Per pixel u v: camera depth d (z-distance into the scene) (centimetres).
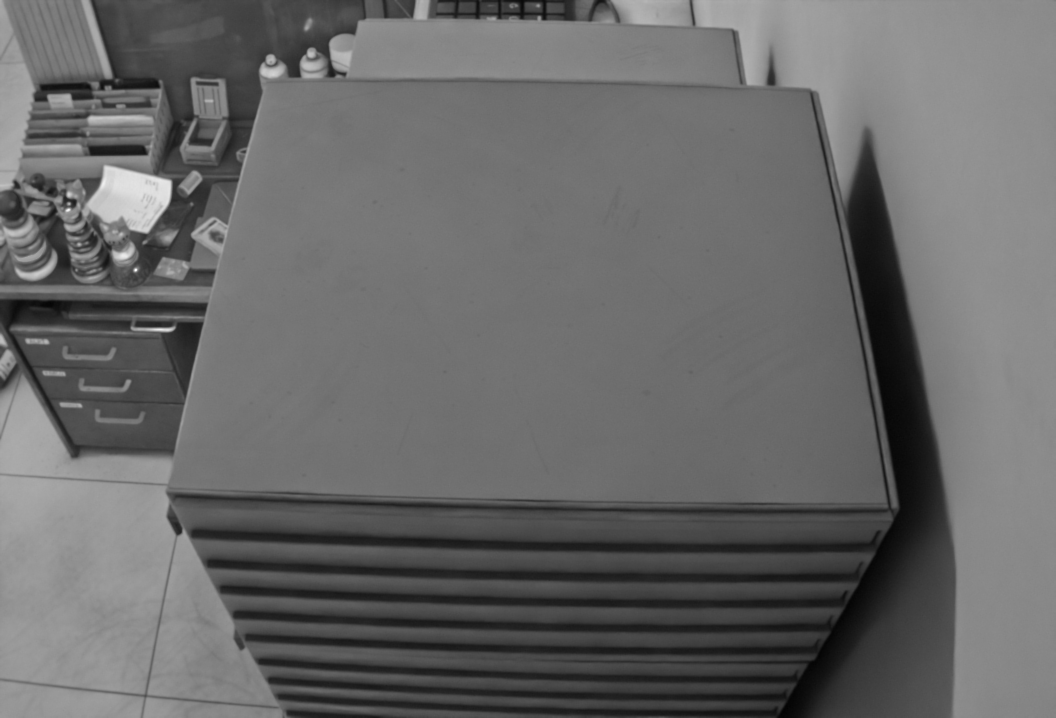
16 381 323.3
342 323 35.5
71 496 300.4
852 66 44.0
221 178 264.0
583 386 34.0
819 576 34.8
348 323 35.5
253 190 38.9
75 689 267.4
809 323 35.4
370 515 31.8
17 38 258.2
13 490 301.2
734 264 36.8
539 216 38.1
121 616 279.6
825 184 39.0
